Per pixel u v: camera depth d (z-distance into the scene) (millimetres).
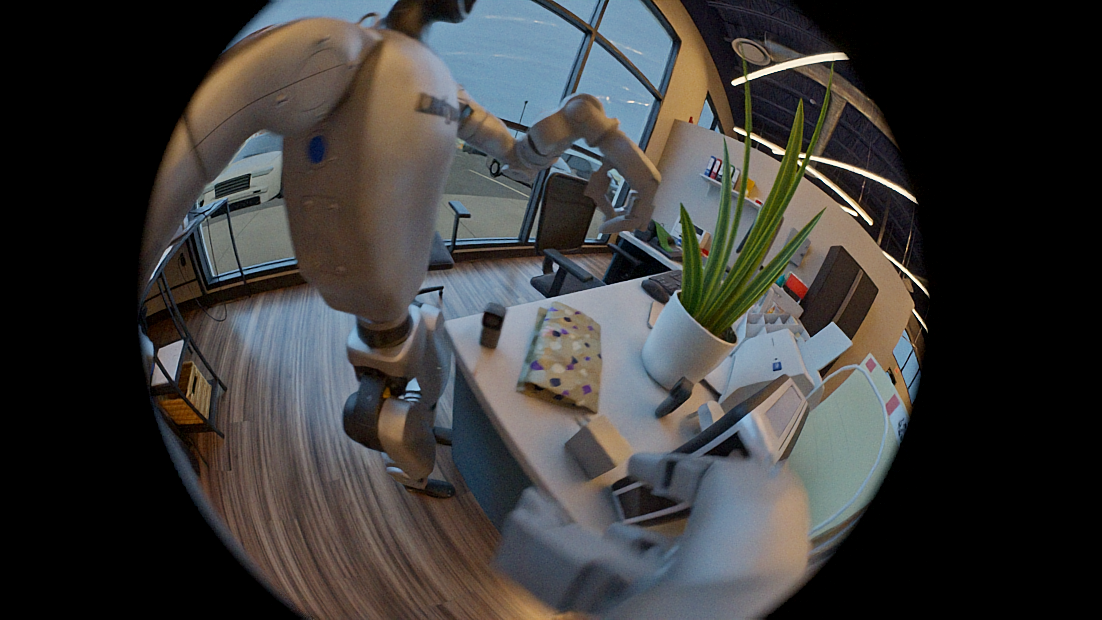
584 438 223
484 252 2126
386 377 297
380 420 254
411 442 277
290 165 97
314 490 424
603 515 182
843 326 929
